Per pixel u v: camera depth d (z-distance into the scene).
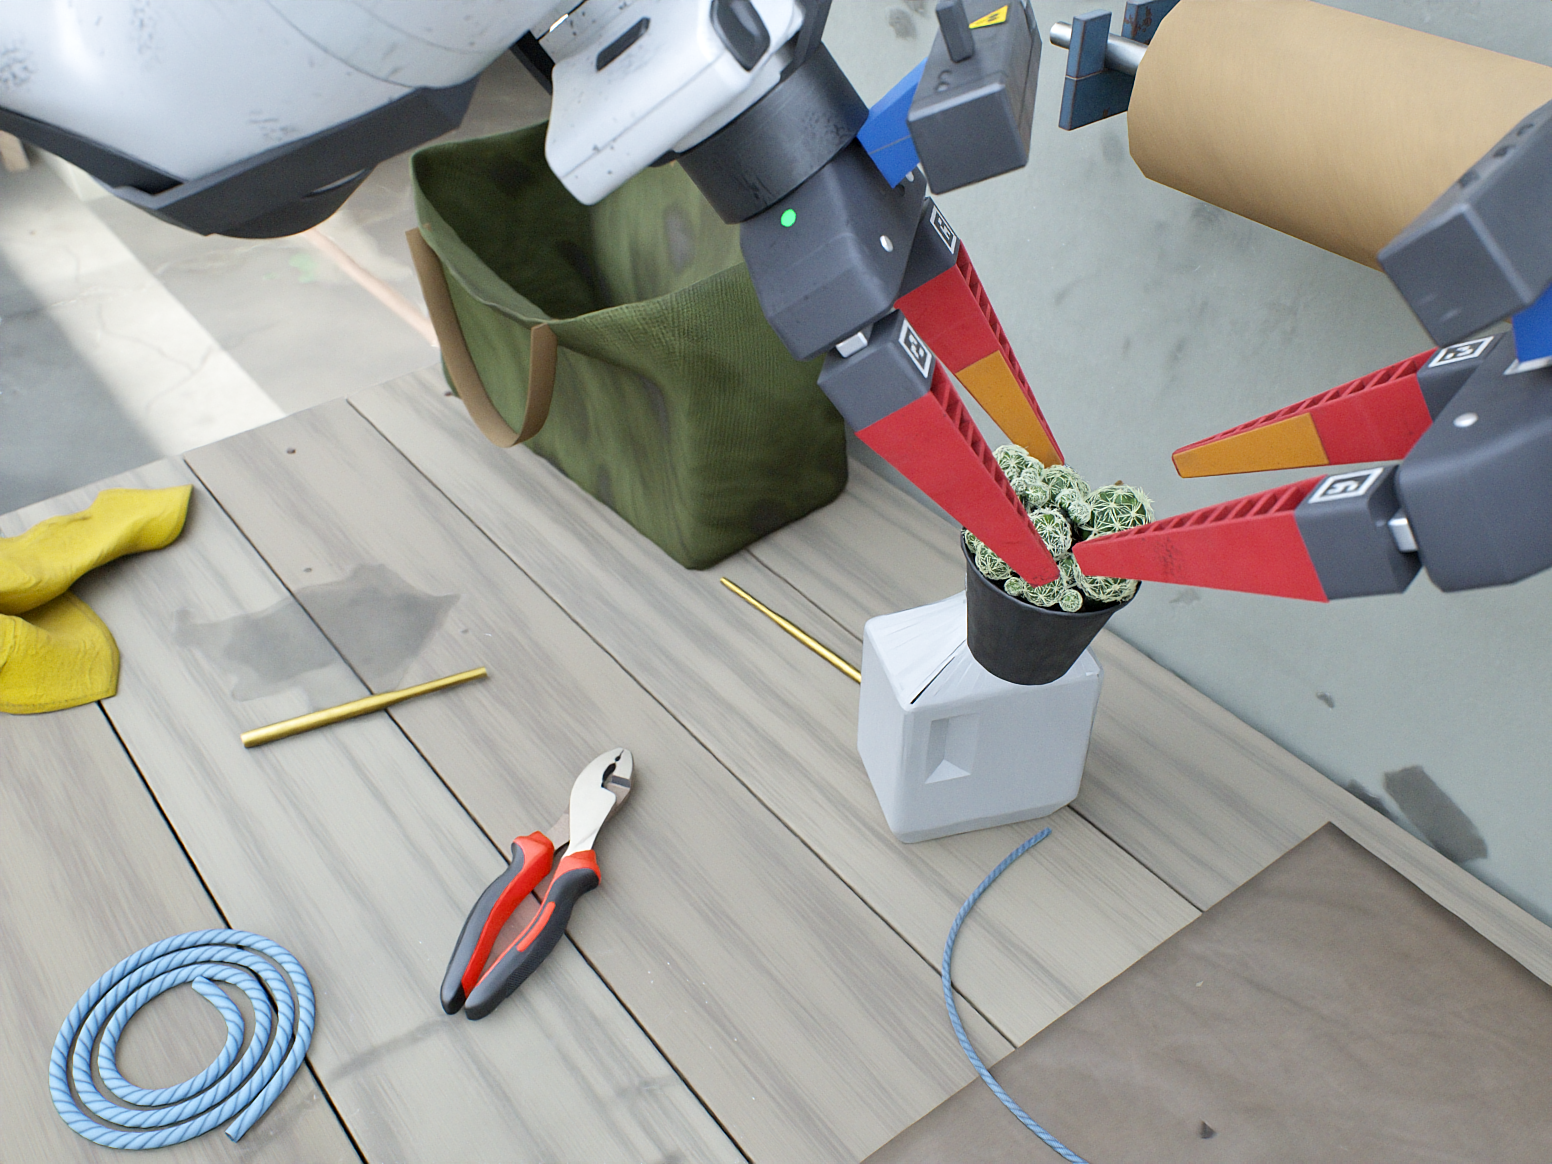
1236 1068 0.694
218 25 0.340
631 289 1.149
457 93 0.374
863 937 0.757
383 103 0.363
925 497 1.091
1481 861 0.800
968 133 0.386
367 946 0.750
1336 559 0.385
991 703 0.734
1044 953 0.749
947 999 0.721
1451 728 0.779
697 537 0.986
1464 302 0.326
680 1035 0.708
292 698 0.902
